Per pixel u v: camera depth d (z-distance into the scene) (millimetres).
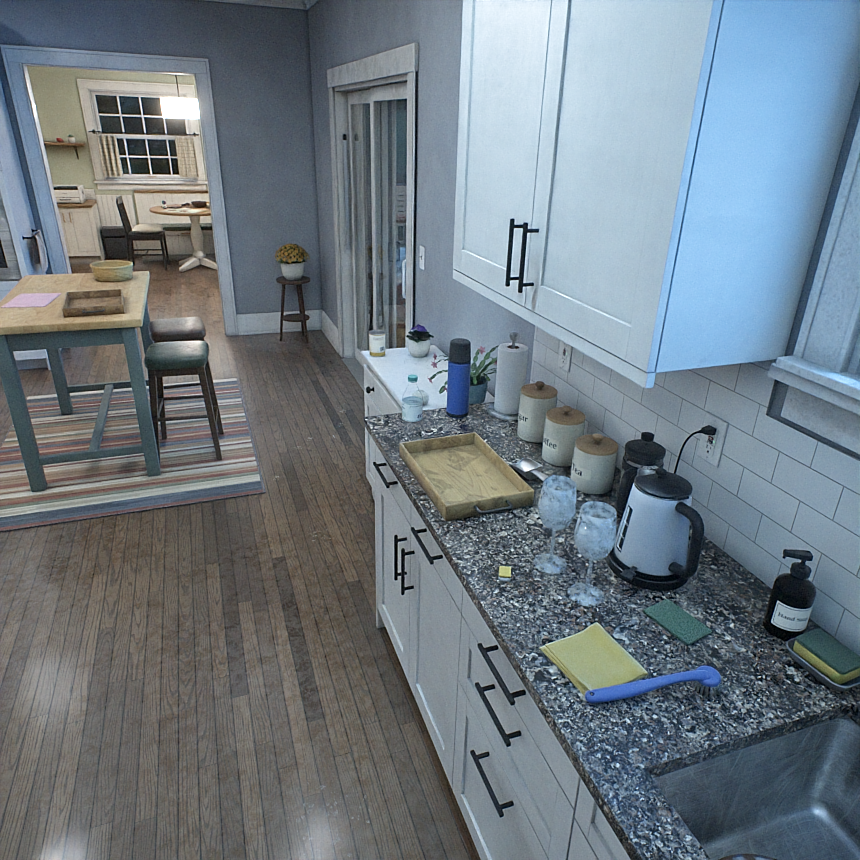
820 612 1331
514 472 1800
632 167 1229
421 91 3114
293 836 1850
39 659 2427
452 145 2839
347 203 5064
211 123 5368
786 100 1108
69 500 3412
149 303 7073
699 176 1111
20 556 2984
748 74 1065
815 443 1293
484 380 2561
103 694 2286
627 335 1289
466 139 1898
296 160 5704
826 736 1181
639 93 1188
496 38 1673
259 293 6051
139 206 9175
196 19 5078
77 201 8560
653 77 1149
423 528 1830
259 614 2666
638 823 949
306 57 5420
